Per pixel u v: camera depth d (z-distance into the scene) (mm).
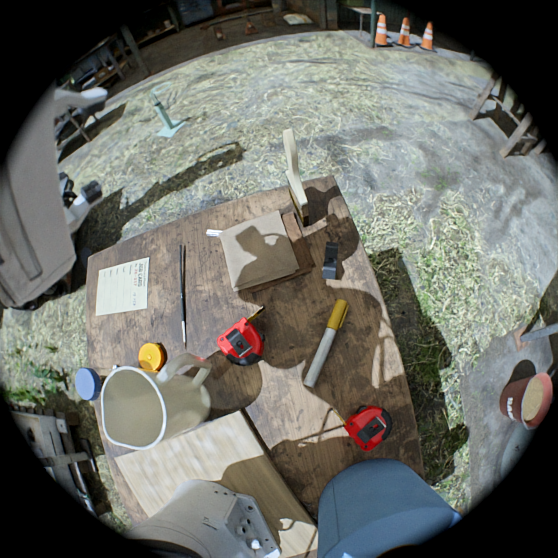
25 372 1393
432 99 1726
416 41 2255
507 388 935
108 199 1772
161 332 449
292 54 2197
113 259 519
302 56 2154
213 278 469
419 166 1484
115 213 1700
